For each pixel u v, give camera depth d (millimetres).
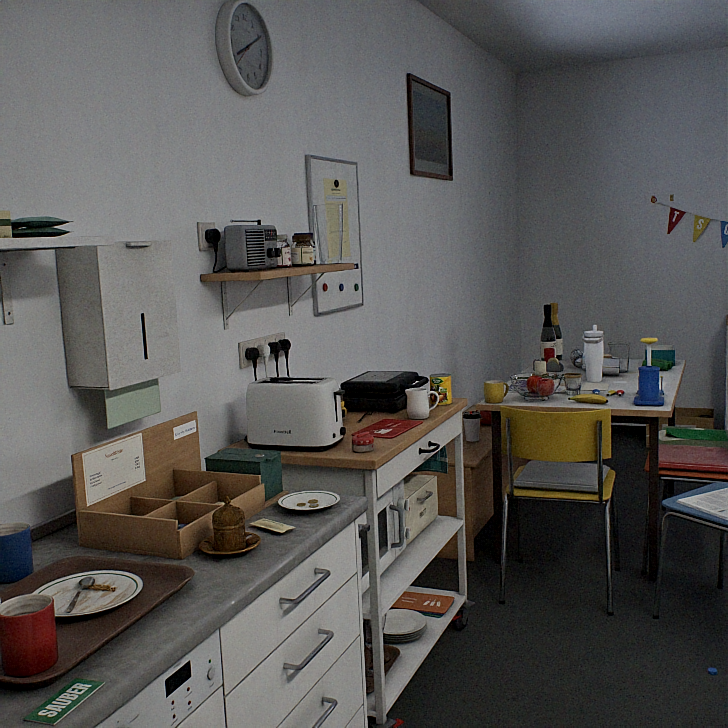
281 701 1709
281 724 1711
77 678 1233
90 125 2010
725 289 5711
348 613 2011
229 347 2590
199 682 1434
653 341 3470
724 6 4471
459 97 4773
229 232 2427
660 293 5876
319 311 3130
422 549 2853
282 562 1666
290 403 2403
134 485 1947
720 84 5539
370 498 2325
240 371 2651
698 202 5696
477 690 2764
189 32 2374
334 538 1932
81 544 1791
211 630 1431
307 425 2395
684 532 4101
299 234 2850
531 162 6085
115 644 1341
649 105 5725
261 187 2754
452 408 2932
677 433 4194
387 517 2663
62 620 1429
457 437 3094
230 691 1536
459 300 4831
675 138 5693
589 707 2635
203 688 1446
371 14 3581
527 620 3246
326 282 3182
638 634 3094
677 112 5664
